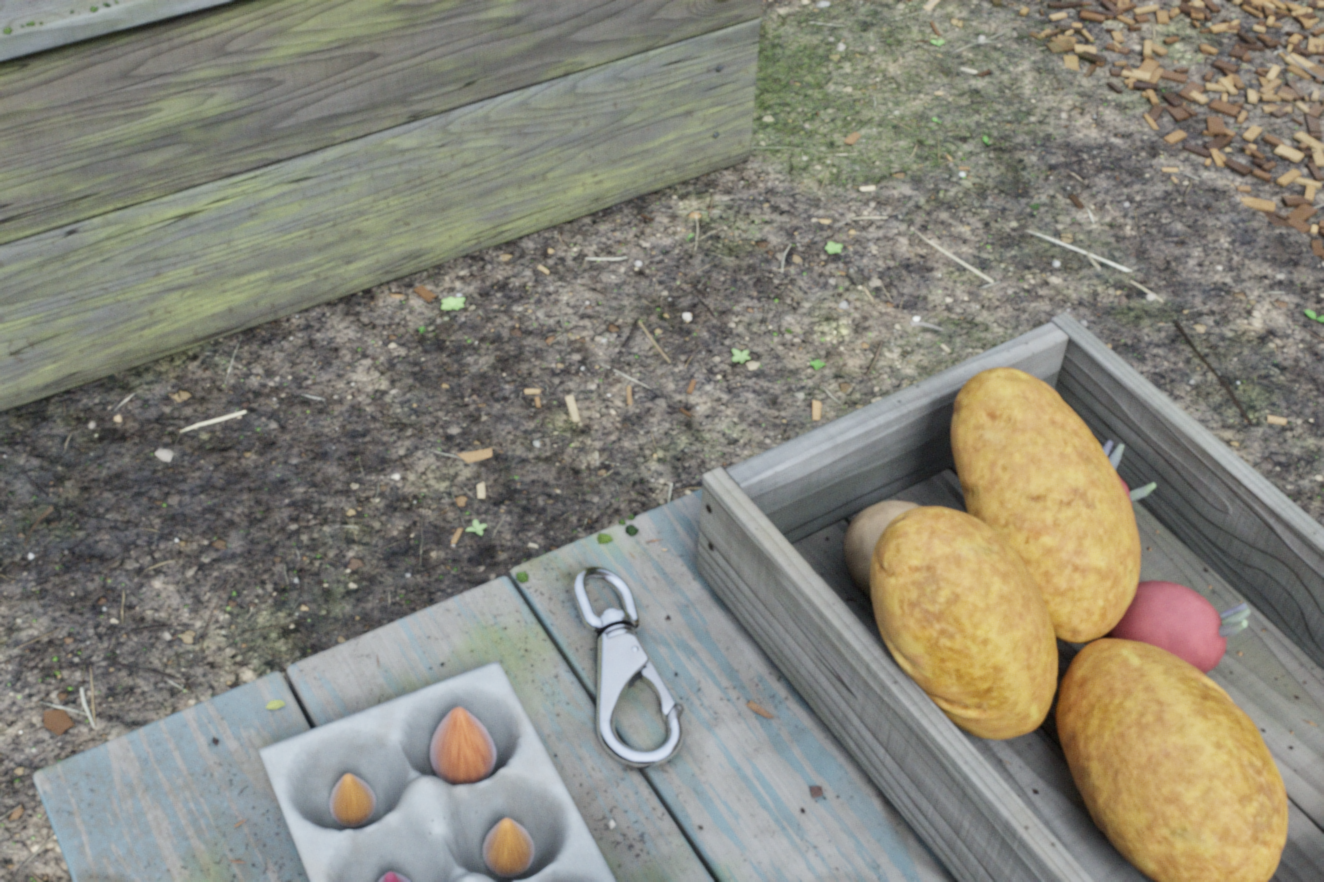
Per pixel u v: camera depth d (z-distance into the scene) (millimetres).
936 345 2078
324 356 2031
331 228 2025
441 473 1903
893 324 2102
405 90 1952
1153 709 634
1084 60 2544
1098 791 645
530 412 1971
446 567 1807
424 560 1812
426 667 751
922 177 2312
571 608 777
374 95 1934
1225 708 634
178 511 1852
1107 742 642
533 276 2144
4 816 1574
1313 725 718
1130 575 698
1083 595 684
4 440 1915
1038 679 657
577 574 766
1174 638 707
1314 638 738
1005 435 703
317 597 1774
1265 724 718
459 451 1929
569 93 2085
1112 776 637
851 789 713
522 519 1858
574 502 1879
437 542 1830
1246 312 2136
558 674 750
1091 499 689
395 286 2130
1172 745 621
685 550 803
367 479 1894
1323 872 669
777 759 723
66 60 1710
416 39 1915
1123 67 2523
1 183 1759
